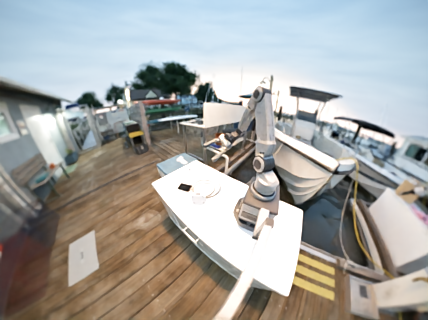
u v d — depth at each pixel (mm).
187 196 667
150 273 506
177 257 679
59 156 1316
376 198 949
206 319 269
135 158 2251
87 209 831
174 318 250
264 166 378
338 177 694
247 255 349
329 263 446
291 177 1426
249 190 453
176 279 511
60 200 729
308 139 2670
